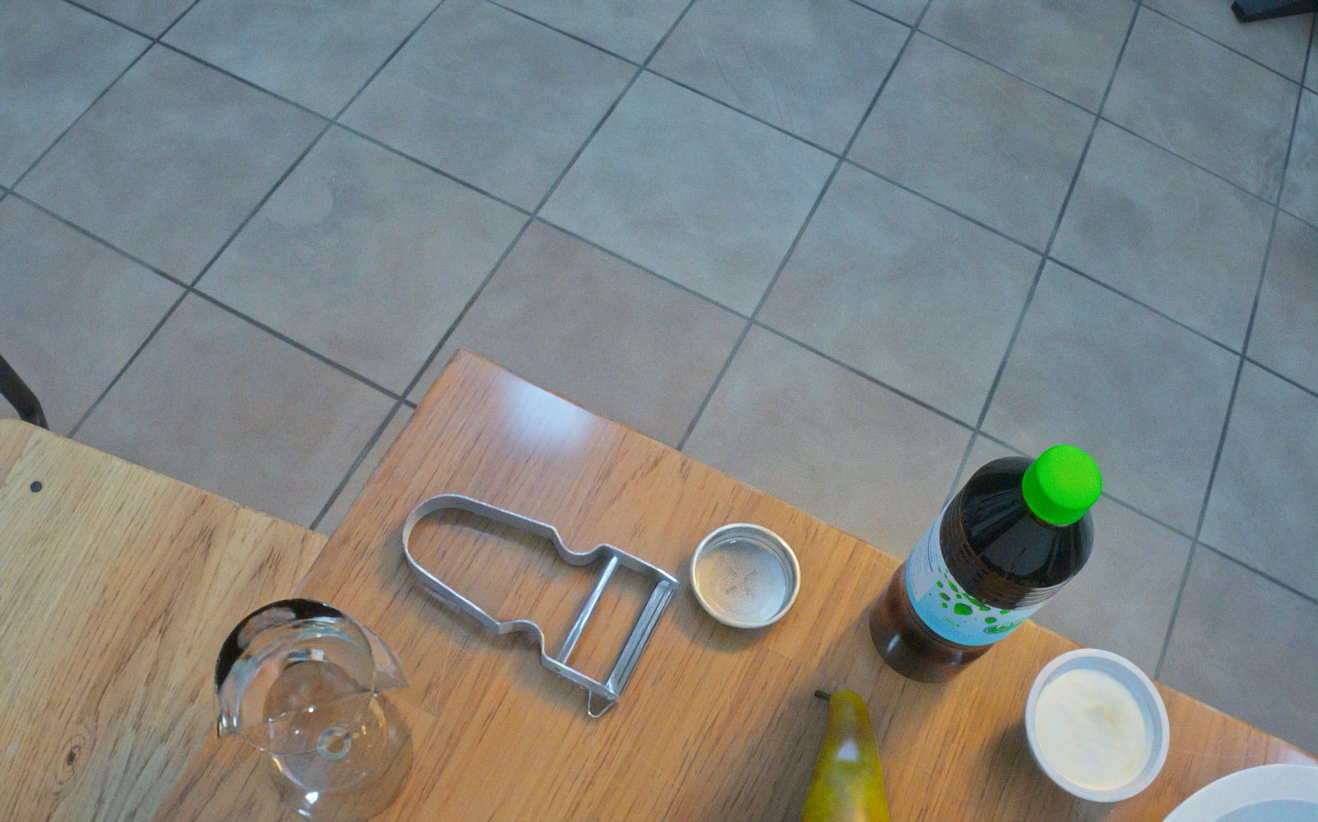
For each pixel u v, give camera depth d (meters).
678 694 0.627
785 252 1.708
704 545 0.654
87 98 1.678
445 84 1.772
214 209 1.615
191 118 1.683
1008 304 1.720
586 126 1.768
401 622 0.624
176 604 0.902
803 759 0.619
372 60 1.777
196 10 1.784
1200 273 1.803
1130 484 1.606
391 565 0.638
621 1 1.902
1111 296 1.754
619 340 1.602
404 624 0.624
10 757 0.827
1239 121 1.983
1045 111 1.918
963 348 1.672
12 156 1.613
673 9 1.909
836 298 1.682
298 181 1.655
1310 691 1.494
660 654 0.636
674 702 0.624
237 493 1.428
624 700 0.621
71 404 1.450
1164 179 1.887
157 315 1.526
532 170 1.716
